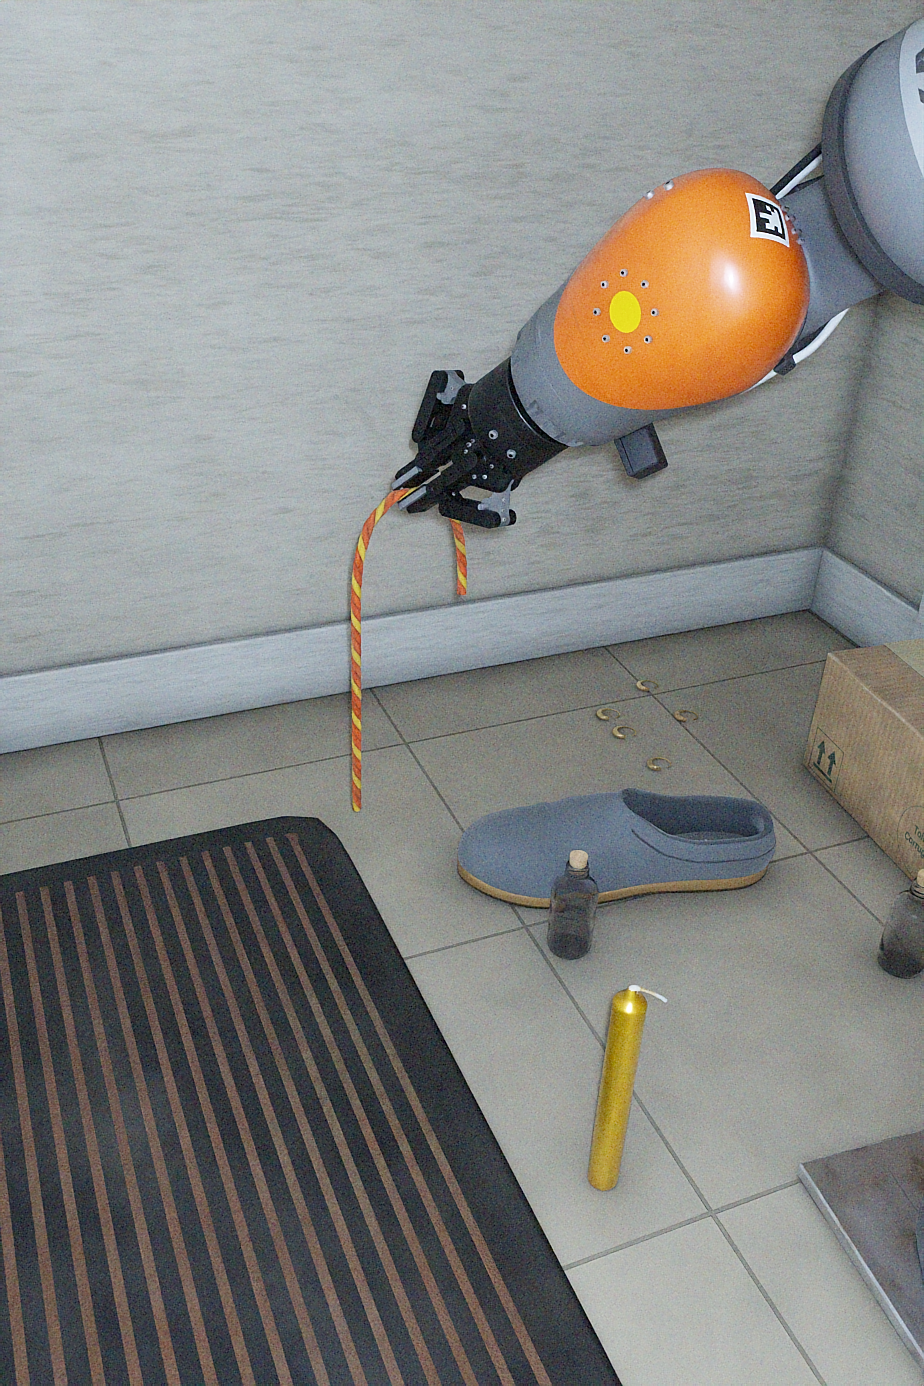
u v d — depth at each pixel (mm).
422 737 1317
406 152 1116
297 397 1196
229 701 1332
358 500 1280
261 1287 774
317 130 1076
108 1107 887
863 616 1509
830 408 1462
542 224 1202
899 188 586
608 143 1186
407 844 1162
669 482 1426
